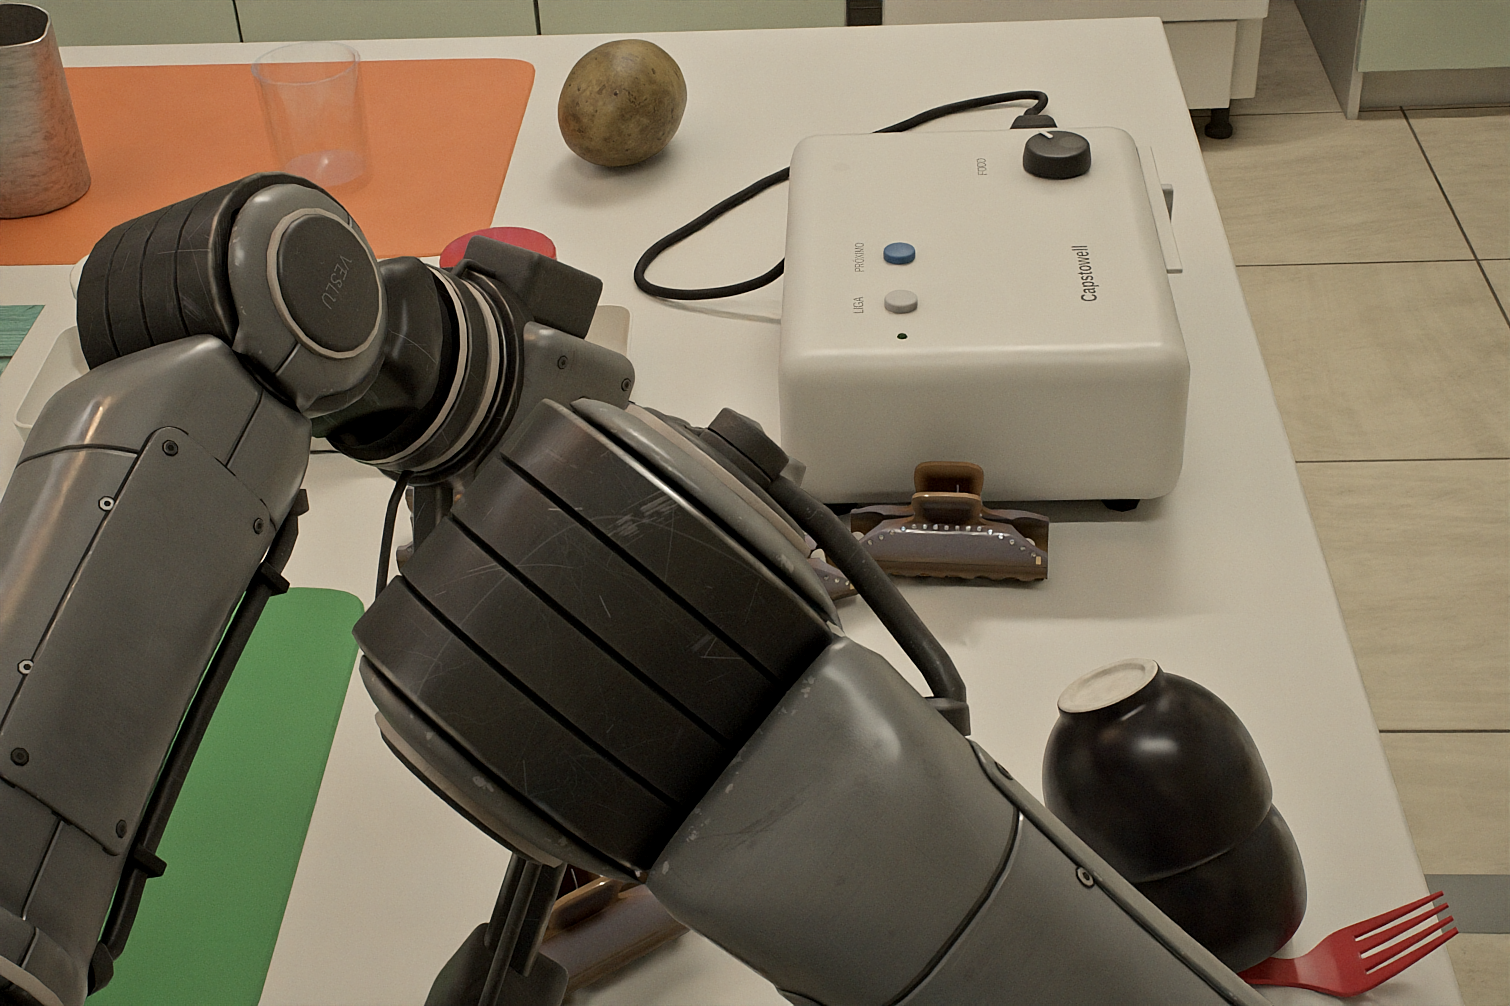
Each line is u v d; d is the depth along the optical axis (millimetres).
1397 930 732
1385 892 771
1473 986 1739
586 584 343
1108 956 354
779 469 377
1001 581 933
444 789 353
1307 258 2746
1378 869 780
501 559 350
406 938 775
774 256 1190
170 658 518
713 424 377
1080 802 712
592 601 343
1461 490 2307
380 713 368
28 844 474
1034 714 859
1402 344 2561
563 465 352
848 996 352
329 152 1326
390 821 826
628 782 348
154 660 514
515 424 642
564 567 345
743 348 1108
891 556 921
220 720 879
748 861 352
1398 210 2840
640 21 3011
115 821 495
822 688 358
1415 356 2537
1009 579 934
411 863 806
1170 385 915
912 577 939
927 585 933
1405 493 2308
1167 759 701
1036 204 1028
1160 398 917
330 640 919
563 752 342
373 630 357
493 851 809
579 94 1249
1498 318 2599
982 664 887
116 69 1448
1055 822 365
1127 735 706
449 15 3018
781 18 2999
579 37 1462
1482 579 2178
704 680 349
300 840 818
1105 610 913
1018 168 1060
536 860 365
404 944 772
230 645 550
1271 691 864
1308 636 892
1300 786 818
